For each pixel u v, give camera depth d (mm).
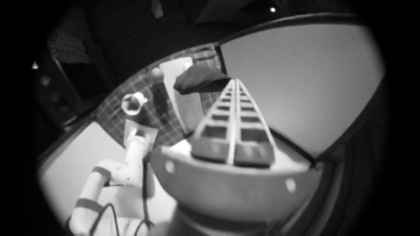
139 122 348
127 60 571
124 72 616
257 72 292
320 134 136
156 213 191
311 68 104
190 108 466
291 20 63
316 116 141
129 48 511
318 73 91
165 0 341
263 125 52
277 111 300
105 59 383
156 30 562
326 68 65
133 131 329
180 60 322
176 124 468
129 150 245
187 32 748
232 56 351
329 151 97
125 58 544
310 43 69
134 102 292
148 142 390
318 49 60
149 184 324
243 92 86
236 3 335
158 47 699
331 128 94
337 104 66
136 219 64
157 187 308
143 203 215
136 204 181
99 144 179
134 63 641
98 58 247
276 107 296
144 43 582
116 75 566
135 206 168
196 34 812
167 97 377
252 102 71
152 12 386
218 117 73
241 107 73
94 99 243
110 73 456
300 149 230
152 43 634
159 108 379
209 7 383
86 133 124
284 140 300
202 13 467
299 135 228
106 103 211
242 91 88
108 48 344
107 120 237
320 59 69
